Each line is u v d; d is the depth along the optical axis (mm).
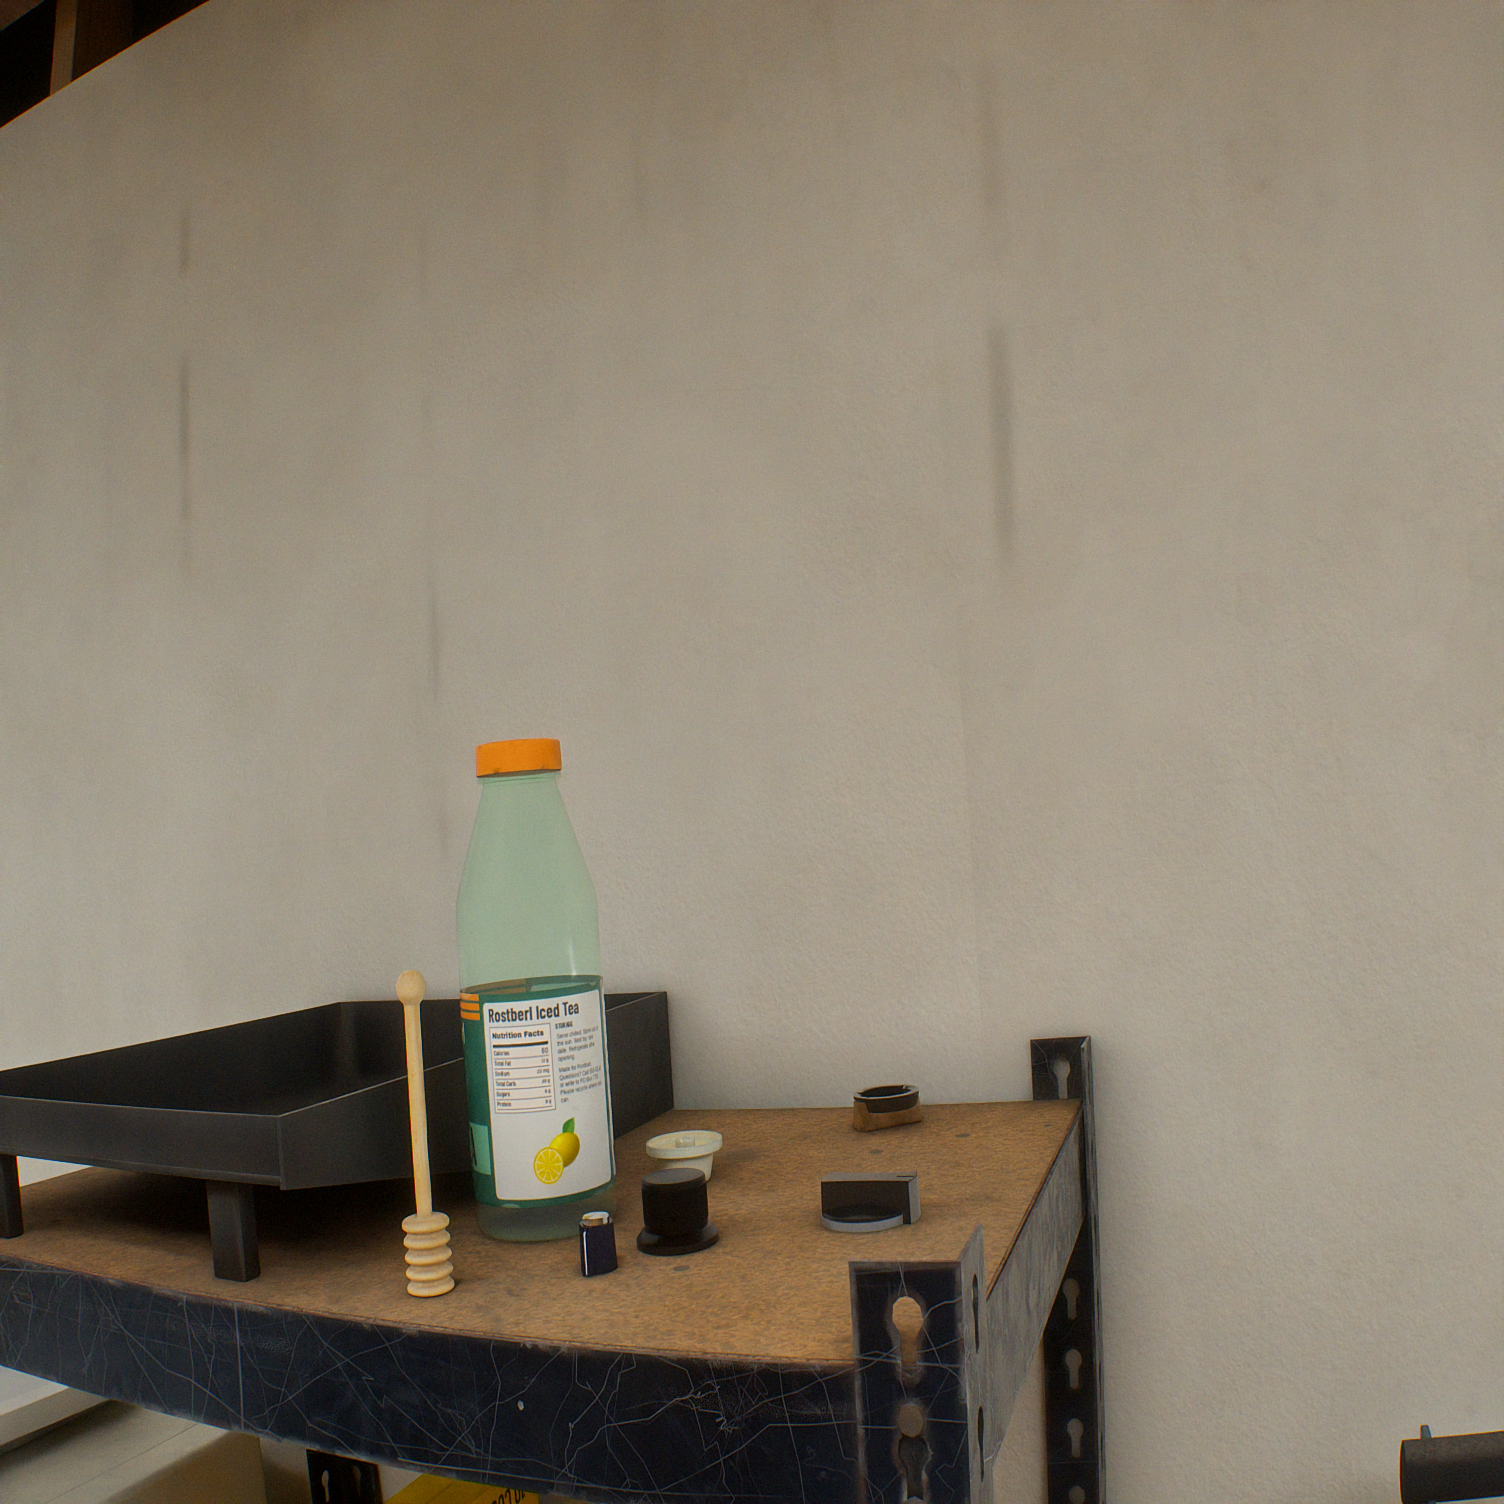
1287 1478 720
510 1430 459
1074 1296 773
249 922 1015
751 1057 854
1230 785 747
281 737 1005
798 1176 660
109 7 1264
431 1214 518
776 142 860
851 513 836
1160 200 766
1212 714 751
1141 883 765
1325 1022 723
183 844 1044
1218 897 748
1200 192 756
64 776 1104
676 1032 874
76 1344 548
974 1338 410
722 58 876
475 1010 589
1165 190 764
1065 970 780
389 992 961
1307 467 732
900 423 825
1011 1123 723
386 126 982
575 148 917
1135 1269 760
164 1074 789
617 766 894
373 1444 482
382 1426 480
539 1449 454
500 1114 581
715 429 872
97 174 1112
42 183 1145
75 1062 720
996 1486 787
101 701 1086
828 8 847
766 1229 573
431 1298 508
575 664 907
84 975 1090
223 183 1047
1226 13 750
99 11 1250
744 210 867
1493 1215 681
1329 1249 717
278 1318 500
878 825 826
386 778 965
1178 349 761
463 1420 466
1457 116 697
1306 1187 724
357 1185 706
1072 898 780
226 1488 888
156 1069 783
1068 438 785
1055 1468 768
